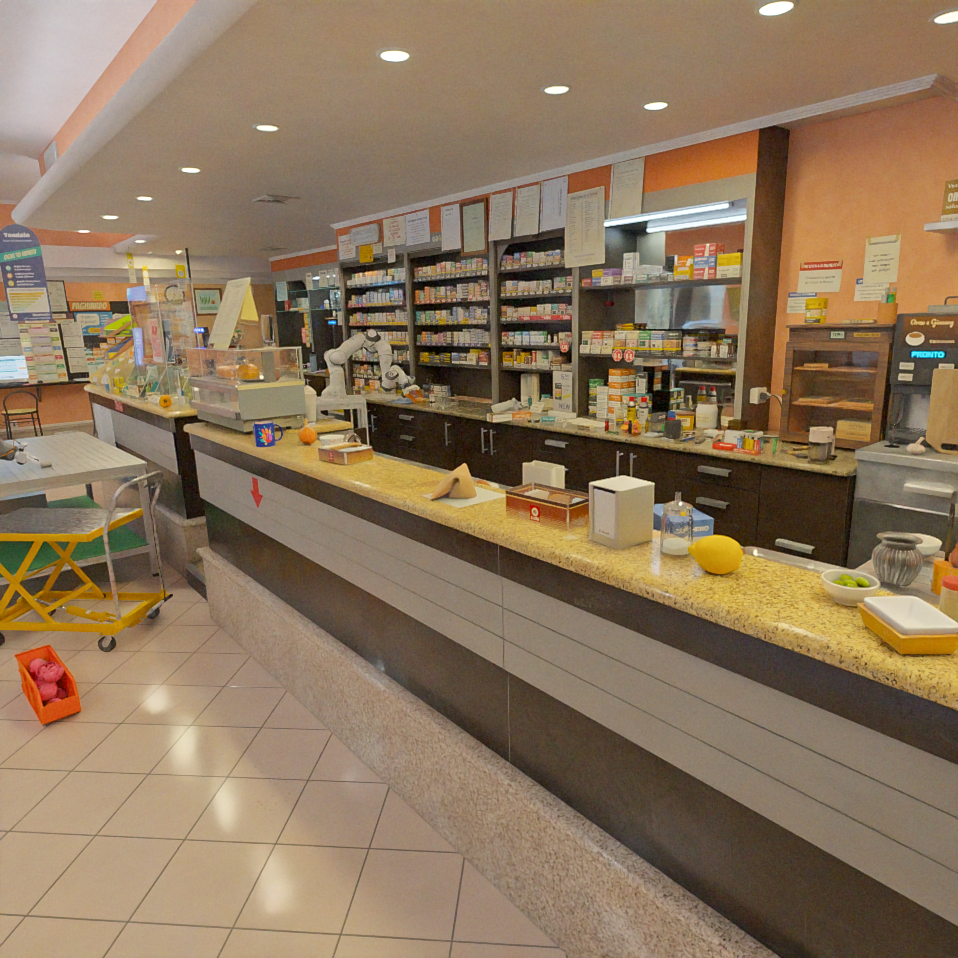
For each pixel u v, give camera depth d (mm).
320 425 3377
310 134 3234
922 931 1063
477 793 1942
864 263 3212
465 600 1858
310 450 2730
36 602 3423
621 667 1448
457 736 1976
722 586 1283
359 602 2392
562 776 1685
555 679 1622
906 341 2741
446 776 2062
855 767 1088
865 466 2771
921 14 2073
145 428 4598
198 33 2118
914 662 992
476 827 1977
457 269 5164
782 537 3046
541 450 4158
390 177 4268
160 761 2556
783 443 3343
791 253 3464
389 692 2225
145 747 2644
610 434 3713
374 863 2052
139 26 3296
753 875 1293
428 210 5217
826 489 2859
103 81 3927
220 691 3033
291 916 1876
